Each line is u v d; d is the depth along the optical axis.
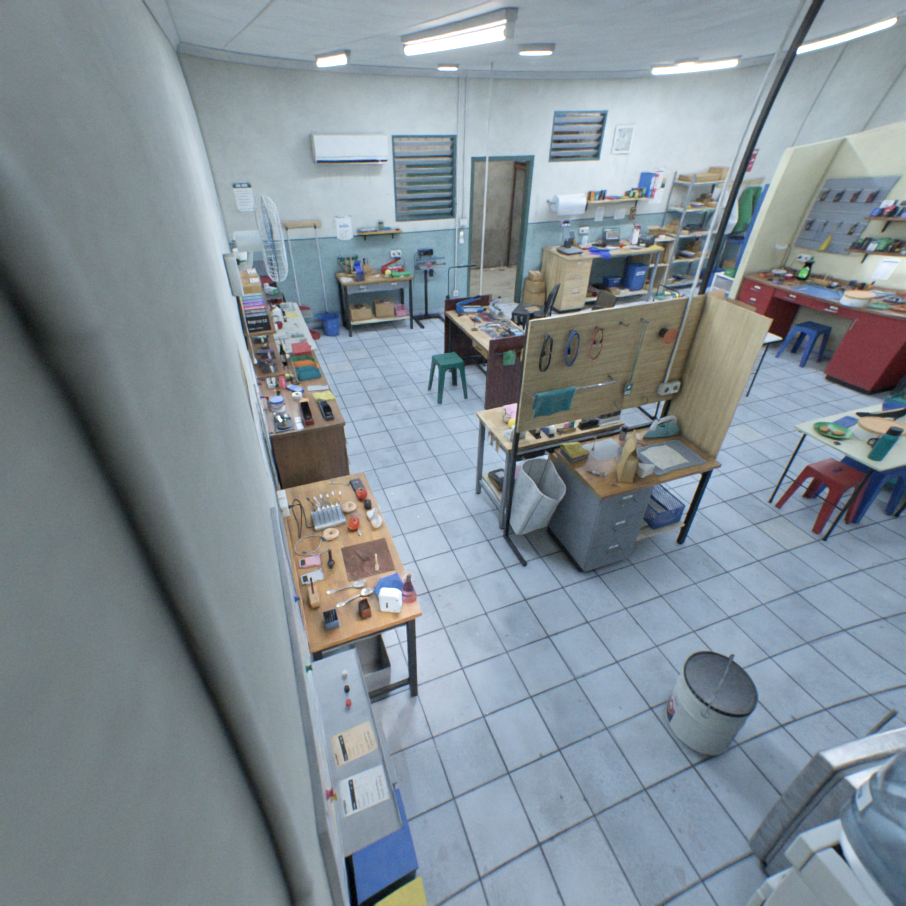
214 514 0.482
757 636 3.229
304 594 2.513
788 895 1.747
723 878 2.303
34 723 0.140
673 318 3.264
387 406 5.549
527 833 2.358
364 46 3.424
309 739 1.032
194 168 1.770
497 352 5.001
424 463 4.684
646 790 2.512
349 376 6.130
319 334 7.179
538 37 2.689
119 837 0.179
